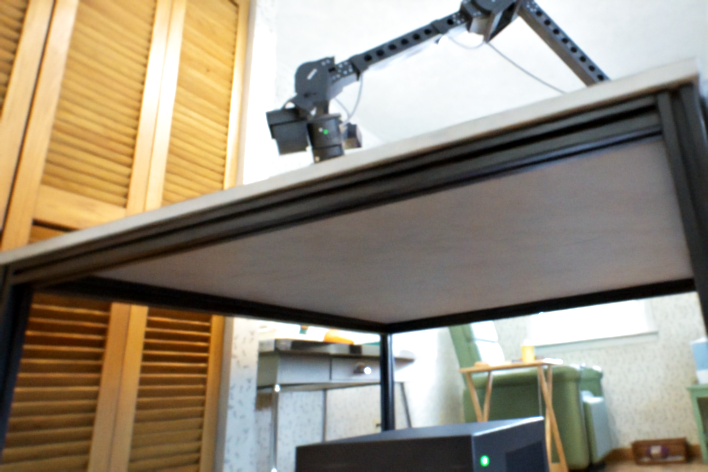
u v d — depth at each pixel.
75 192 1.296
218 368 1.554
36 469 1.112
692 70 0.584
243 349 1.614
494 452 0.918
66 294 1.088
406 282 1.442
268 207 0.797
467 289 1.606
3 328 0.957
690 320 3.930
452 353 4.483
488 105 3.728
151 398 1.360
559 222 1.047
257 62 1.928
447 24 1.064
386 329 2.116
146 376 1.356
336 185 0.746
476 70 3.318
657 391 3.882
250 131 1.826
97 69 1.408
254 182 0.795
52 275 0.944
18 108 1.205
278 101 3.066
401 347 2.396
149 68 1.542
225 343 1.593
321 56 3.058
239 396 1.567
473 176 0.696
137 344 1.348
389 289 1.510
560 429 3.037
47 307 1.182
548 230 1.092
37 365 1.146
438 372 4.190
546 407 3.101
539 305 1.912
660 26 3.062
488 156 0.664
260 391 2.218
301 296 1.498
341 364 2.086
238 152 1.804
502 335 4.447
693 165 0.574
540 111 0.642
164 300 1.255
